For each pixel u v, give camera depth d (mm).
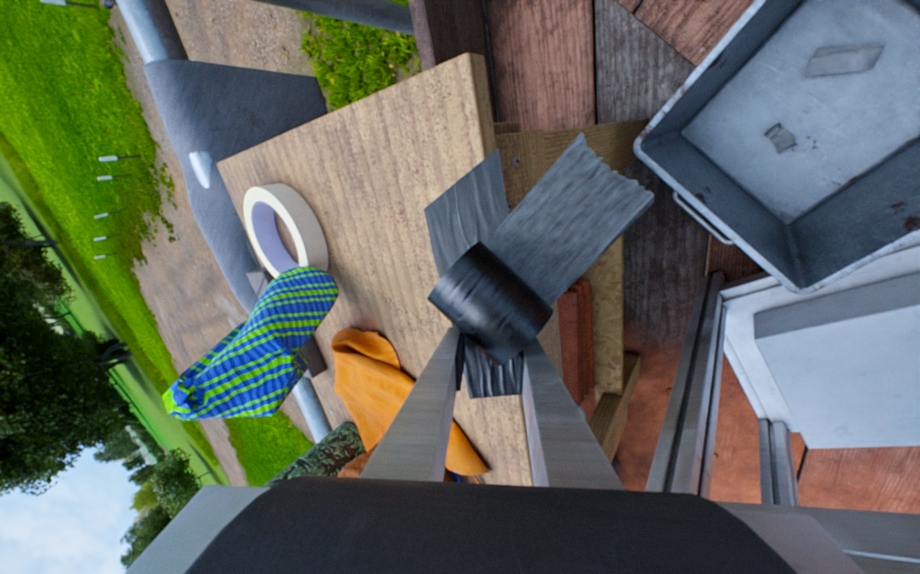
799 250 548
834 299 537
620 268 679
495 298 146
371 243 303
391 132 239
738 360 684
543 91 801
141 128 8342
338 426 510
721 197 553
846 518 234
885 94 529
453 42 727
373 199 278
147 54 411
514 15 769
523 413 291
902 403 486
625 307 911
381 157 254
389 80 3851
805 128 591
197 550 54
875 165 563
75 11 7611
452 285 147
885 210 452
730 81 618
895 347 465
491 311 146
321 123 274
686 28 624
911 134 531
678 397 439
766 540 53
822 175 603
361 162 268
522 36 778
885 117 538
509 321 146
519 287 151
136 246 13876
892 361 473
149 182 9782
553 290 176
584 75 742
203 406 252
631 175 773
